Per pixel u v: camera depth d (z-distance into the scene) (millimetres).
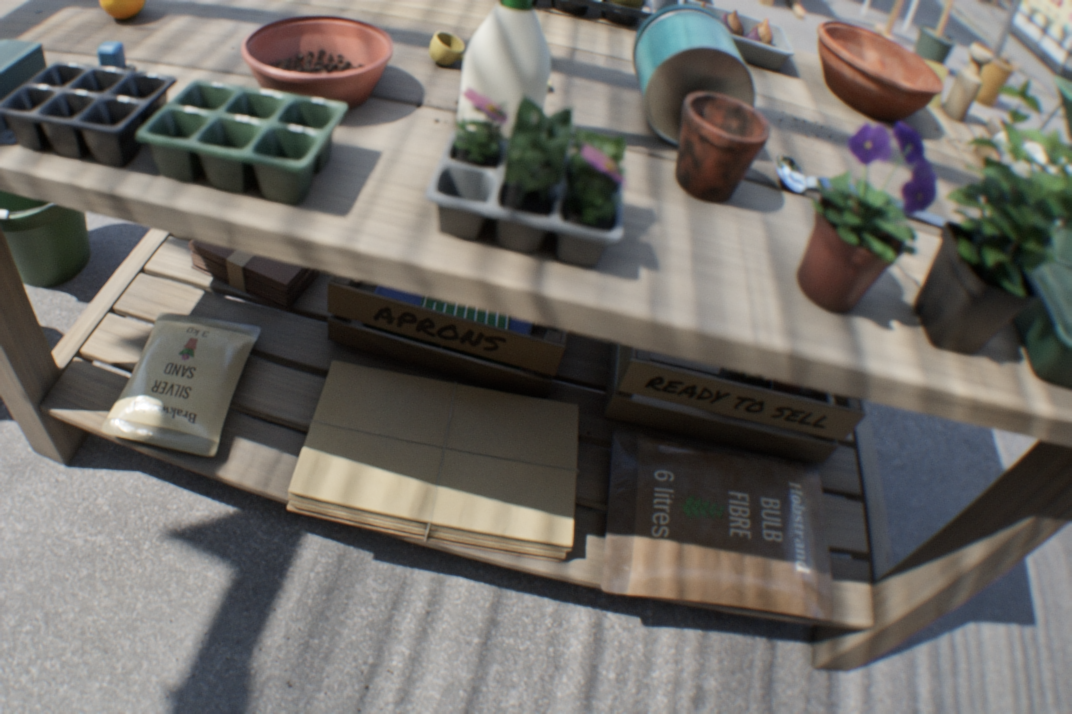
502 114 539
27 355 1054
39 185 634
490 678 956
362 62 760
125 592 1054
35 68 704
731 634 975
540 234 525
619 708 900
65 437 1208
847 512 932
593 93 759
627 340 516
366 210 584
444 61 780
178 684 939
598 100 746
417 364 1181
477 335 1082
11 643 959
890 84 708
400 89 747
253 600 1058
